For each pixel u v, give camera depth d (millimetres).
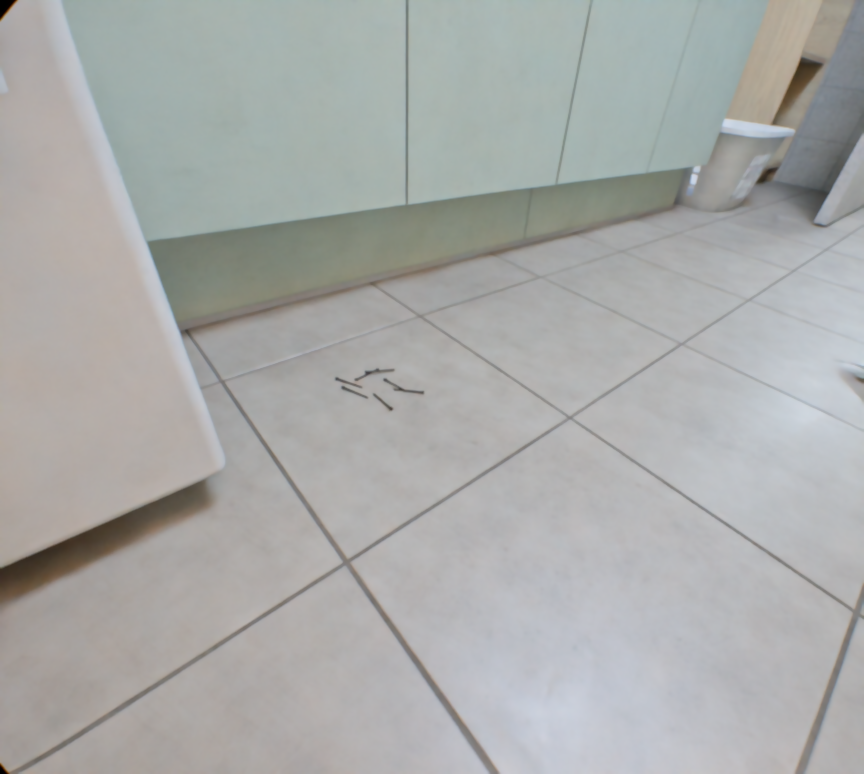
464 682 306
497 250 1013
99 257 248
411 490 439
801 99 1973
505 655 323
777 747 291
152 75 435
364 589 355
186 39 438
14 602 323
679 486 473
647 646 336
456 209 871
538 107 794
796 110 1999
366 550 383
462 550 390
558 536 410
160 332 290
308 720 282
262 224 577
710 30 1030
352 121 587
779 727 300
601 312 800
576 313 787
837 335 811
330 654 313
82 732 268
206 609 331
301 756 267
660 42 931
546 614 350
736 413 588
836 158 2004
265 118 518
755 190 1939
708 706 307
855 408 622
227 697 288
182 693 287
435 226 857
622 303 840
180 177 492
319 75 533
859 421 597
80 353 266
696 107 1164
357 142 606
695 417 573
